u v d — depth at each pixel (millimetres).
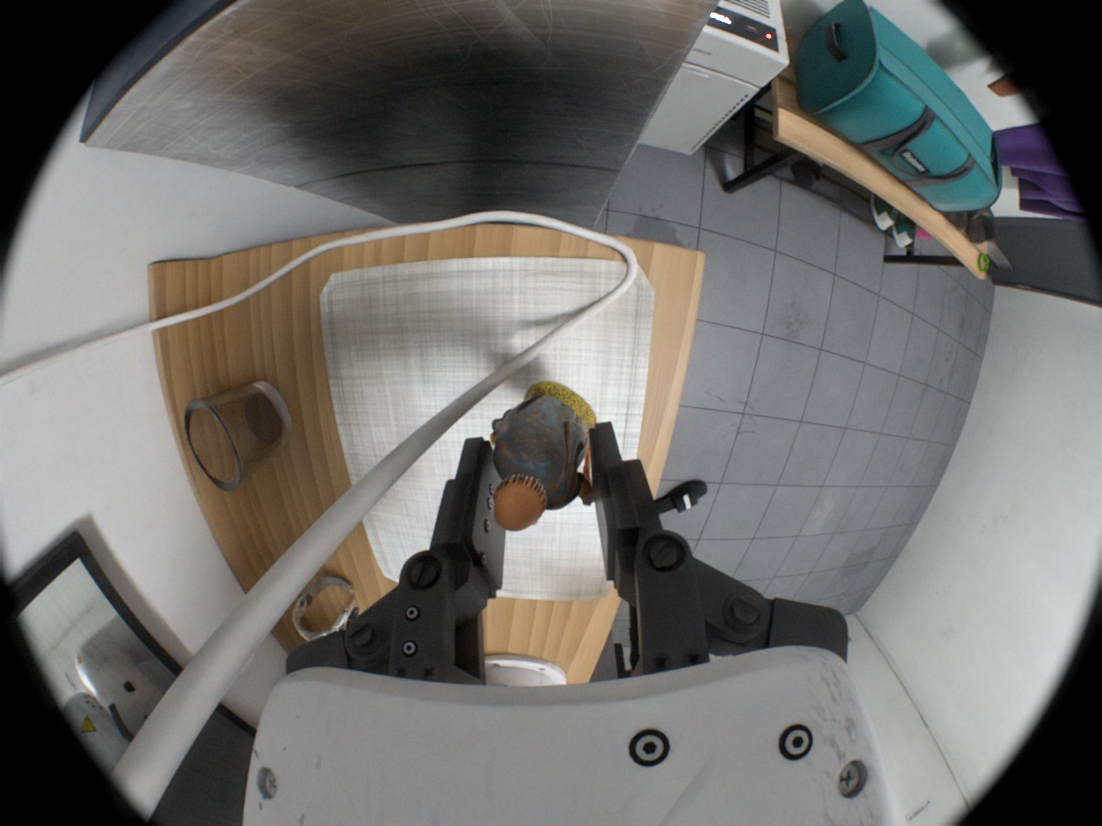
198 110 66
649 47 85
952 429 1085
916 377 994
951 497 1113
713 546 1332
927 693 772
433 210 438
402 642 52
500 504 78
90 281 66
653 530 74
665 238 889
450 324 193
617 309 187
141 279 112
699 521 1276
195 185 131
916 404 1044
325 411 220
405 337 196
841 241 828
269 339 198
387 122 160
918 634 1064
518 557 261
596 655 327
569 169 263
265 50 52
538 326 192
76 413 71
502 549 97
